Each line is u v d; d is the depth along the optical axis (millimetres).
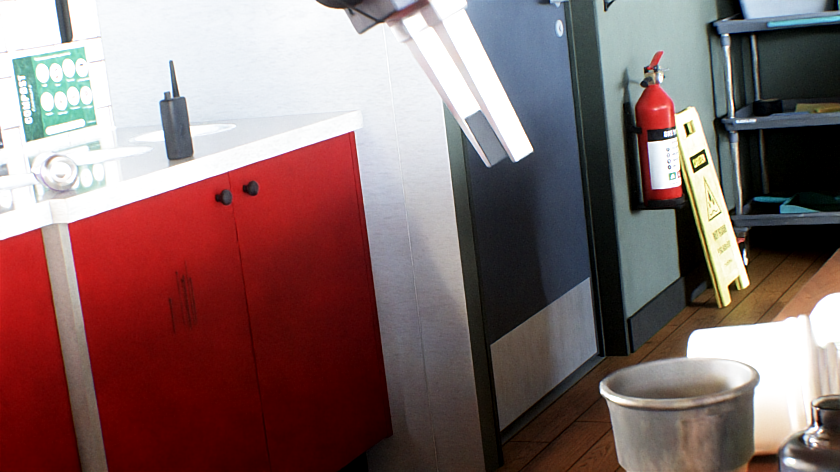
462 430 3623
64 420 2702
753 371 909
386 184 3568
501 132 875
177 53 3738
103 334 2747
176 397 2936
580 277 4417
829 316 1451
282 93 3636
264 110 3667
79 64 3744
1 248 2571
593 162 4427
